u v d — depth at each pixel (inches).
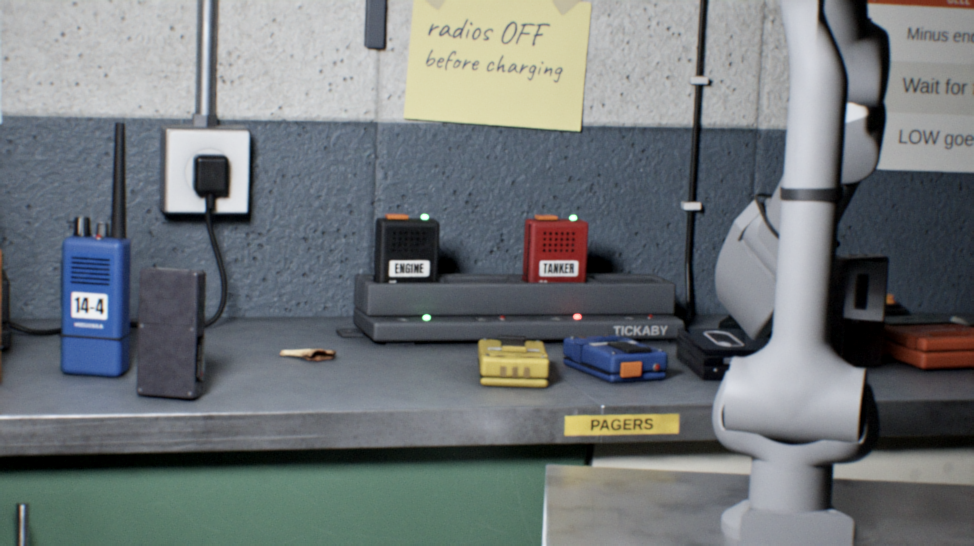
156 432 76.73
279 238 95.34
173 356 78.51
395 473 80.40
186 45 92.95
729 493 75.40
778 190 81.11
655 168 99.27
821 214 68.78
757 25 99.44
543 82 97.13
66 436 75.93
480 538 81.67
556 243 93.36
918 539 70.65
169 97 93.12
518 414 80.09
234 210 92.63
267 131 94.45
